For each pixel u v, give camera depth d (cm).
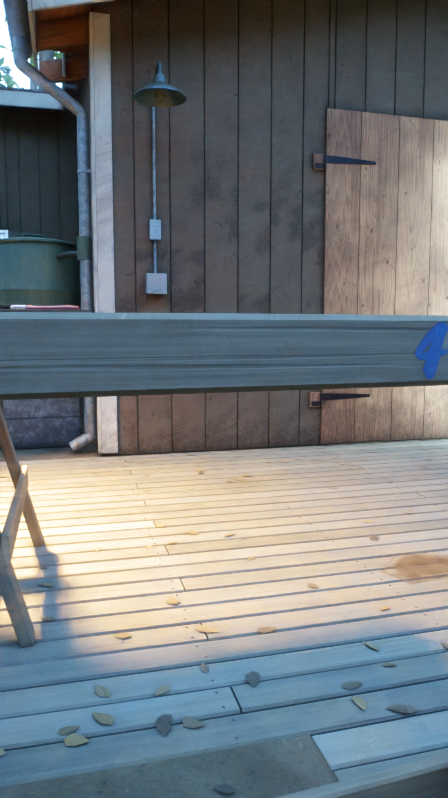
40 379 26.5
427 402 397.8
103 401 345.1
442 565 188.3
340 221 367.6
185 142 341.0
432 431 401.3
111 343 27.3
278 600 165.0
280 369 29.9
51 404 372.7
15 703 118.7
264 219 357.8
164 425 357.4
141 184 337.8
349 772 100.0
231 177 349.9
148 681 126.7
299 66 352.1
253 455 353.9
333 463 332.8
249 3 340.6
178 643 142.7
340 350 30.8
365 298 377.8
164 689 123.3
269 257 361.3
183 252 348.2
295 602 163.7
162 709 117.2
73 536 215.8
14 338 26.0
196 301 353.4
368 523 230.3
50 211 635.7
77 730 110.8
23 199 627.6
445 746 106.9
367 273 376.1
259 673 129.7
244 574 182.6
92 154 327.6
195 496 268.4
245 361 29.3
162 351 28.0
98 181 330.1
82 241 342.0
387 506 252.0
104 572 184.6
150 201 340.1
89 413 355.2
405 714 115.7
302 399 377.5
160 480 295.5
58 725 112.2
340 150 362.3
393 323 31.5
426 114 375.8
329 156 360.7
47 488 280.3
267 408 372.4
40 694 121.8
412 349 32.1
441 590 171.2
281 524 229.3
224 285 356.5
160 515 240.4
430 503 256.1
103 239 334.5
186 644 141.7
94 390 27.3
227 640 143.6
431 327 32.3
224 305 357.9
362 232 372.1
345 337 30.8
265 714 115.6
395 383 32.1
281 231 361.3
